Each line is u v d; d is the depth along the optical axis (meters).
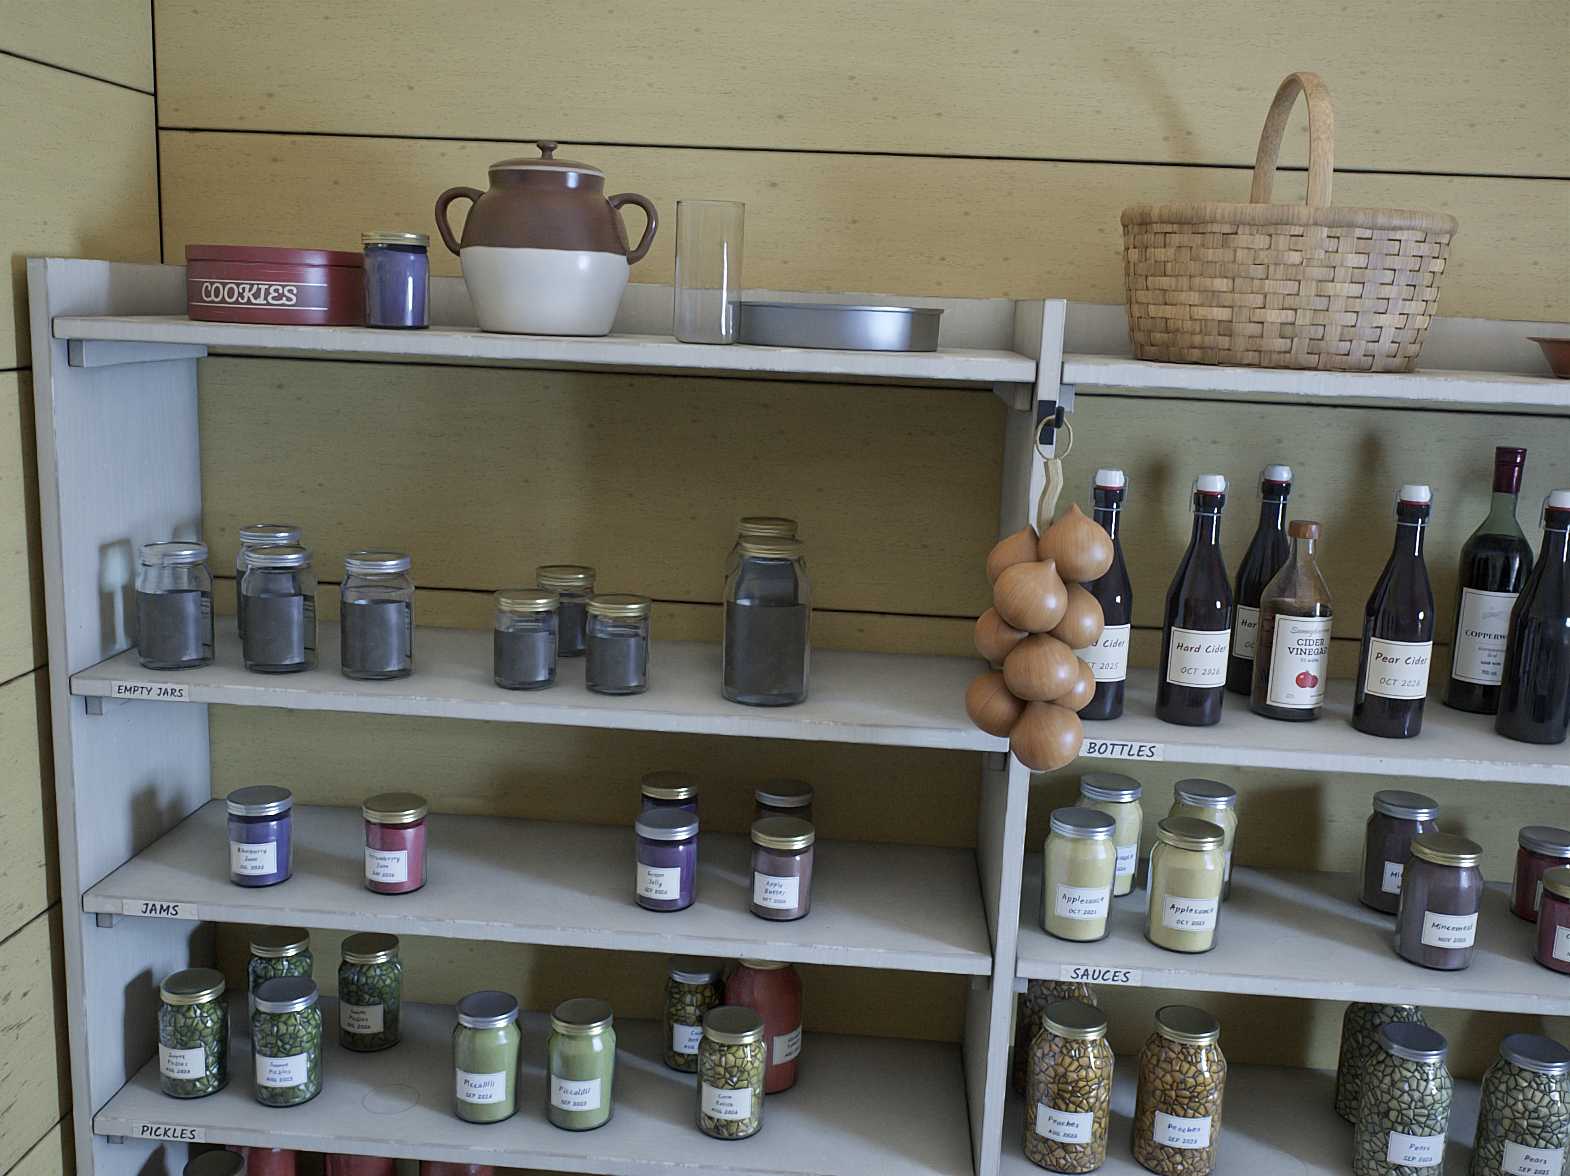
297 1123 1.686
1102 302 1.751
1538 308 1.717
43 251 1.566
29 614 1.578
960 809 1.882
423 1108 1.728
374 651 1.600
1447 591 1.785
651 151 1.756
